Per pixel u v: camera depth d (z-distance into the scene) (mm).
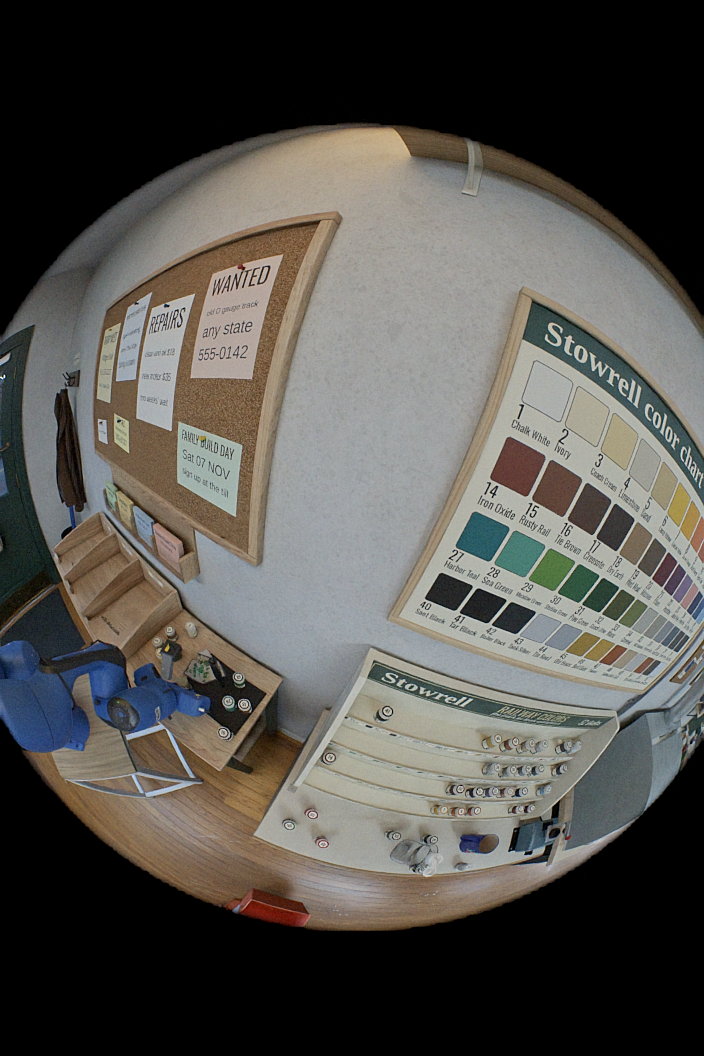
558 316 150
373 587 404
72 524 1104
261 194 129
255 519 401
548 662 337
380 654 442
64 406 556
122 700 222
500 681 407
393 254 185
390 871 181
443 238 152
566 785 267
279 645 593
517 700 382
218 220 169
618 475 195
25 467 550
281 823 299
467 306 196
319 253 192
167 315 292
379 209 143
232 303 258
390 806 385
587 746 320
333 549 399
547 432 219
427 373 251
